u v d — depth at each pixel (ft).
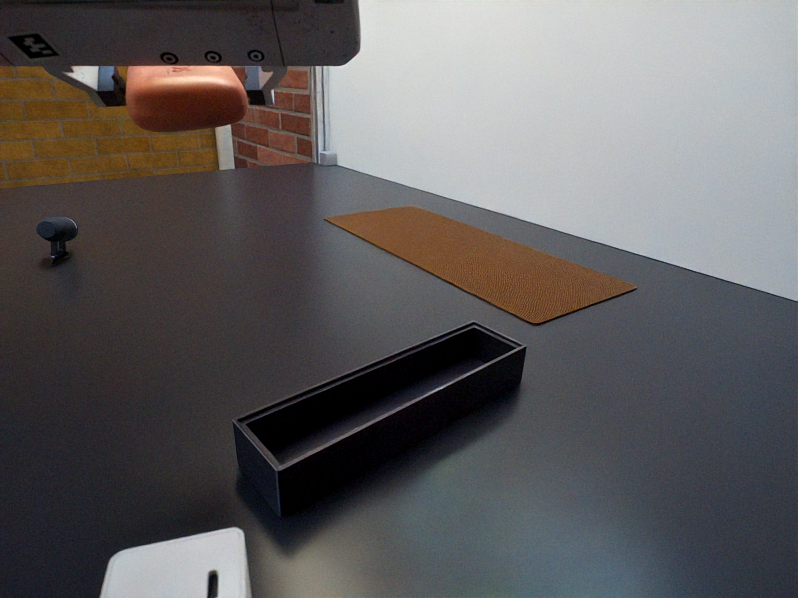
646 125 2.553
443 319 1.943
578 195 2.944
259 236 2.811
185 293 2.084
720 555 1.015
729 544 1.040
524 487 1.166
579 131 2.849
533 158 3.133
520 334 1.851
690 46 2.320
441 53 3.544
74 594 0.898
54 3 0.713
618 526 1.073
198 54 0.821
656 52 2.440
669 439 1.338
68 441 1.256
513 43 3.063
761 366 1.699
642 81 2.521
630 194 2.698
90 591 0.904
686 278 2.431
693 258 2.517
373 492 1.137
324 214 3.277
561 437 1.331
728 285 2.365
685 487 1.182
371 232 2.924
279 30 0.789
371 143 4.433
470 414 1.408
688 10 2.294
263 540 1.013
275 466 1.018
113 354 1.634
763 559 1.010
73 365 1.568
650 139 2.553
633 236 2.736
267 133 6.641
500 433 1.338
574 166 2.923
